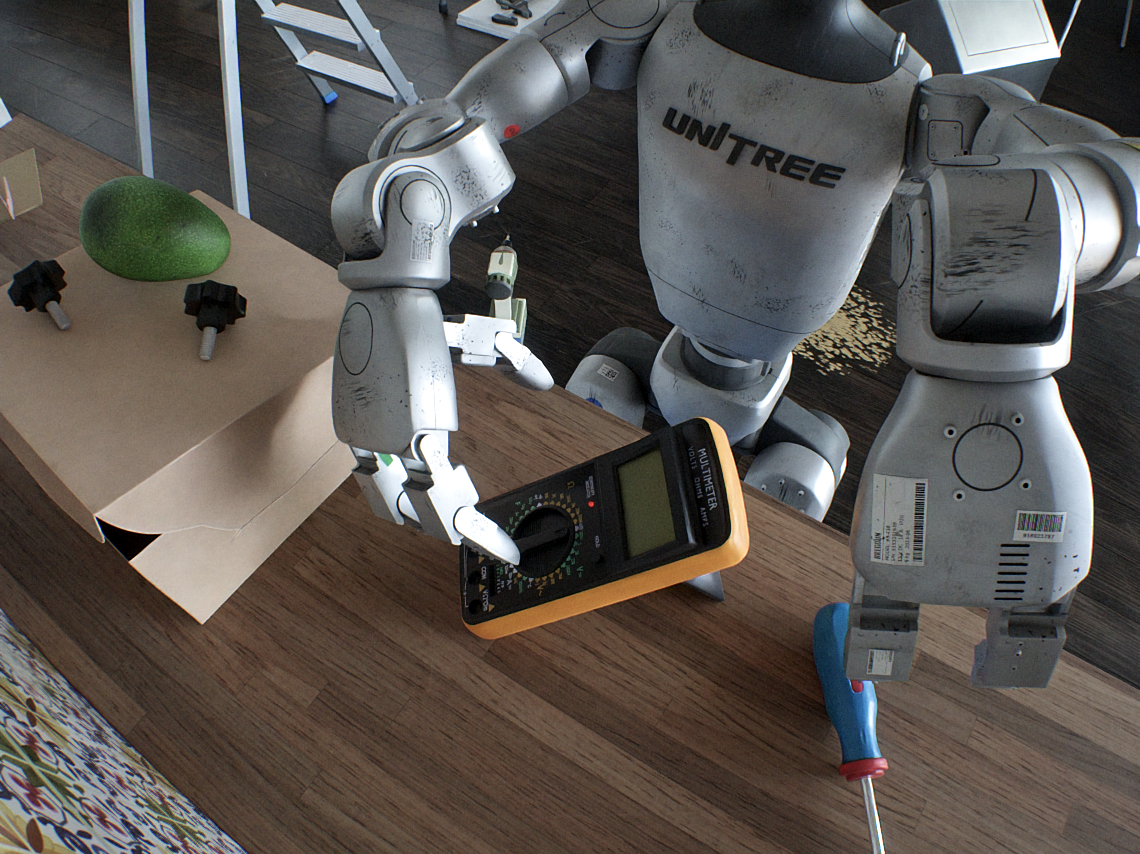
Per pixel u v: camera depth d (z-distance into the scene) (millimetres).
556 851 423
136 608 504
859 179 527
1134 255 293
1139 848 406
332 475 545
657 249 682
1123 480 1620
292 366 468
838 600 509
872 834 411
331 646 492
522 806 437
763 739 458
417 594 513
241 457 451
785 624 500
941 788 437
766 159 541
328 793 440
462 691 476
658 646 493
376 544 533
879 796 436
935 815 428
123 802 308
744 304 666
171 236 474
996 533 257
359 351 400
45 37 2844
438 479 396
